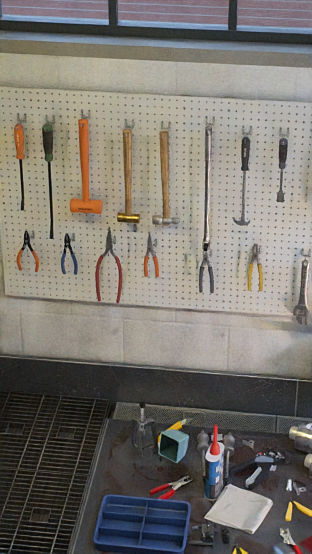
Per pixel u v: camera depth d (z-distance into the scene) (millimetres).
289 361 4252
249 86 3740
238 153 3836
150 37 3786
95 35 3802
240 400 4341
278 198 3834
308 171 3834
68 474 4051
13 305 4295
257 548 3742
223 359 4288
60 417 4344
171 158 3878
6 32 3826
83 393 4426
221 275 4080
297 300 4089
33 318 4312
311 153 3801
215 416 4349
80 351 4359
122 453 4143
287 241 3976
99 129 3861
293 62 3679
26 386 4447
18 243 4128
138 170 3918
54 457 4149
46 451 4170
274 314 4131
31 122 3883
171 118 3806
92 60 3769
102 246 4087
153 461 4105
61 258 4074
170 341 4280
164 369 4318
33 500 3953
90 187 3975
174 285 4127
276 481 4014
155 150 3898
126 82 3791
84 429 4270
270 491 3972
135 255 4087
